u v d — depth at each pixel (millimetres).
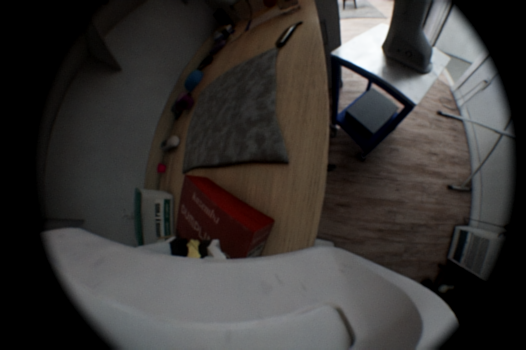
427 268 361
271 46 221
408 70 186
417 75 171
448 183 416
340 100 984
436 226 422
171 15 206
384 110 542
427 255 402
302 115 154
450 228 333
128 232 257
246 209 148
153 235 214
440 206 435
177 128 377
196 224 145
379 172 761
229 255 111
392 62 213
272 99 176
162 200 256
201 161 234
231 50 326
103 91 135
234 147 193
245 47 281
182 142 320
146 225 202
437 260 328
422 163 577
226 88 251
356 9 929
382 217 691
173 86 388
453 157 399
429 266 357
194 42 385
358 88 908
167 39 263
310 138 145
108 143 198
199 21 341
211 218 131
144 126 319
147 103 307
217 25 448
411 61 167
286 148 157
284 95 173
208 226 132
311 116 148
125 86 204
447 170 432
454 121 380
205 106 282
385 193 713
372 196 761
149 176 353
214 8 347
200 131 264
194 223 148
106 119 175
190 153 267
